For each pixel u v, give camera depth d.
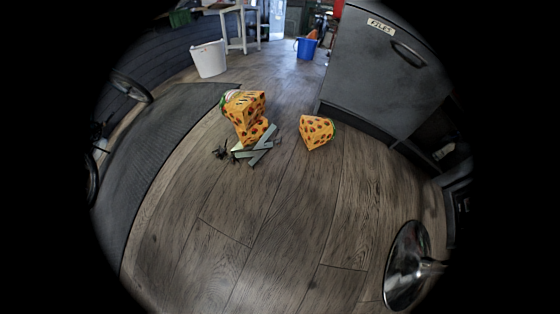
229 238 0.279
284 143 0.434
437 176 0.365
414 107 0.241
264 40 2.158
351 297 0.196
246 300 0.197
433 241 0.236
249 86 0.642
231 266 0.243
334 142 0.454
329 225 0.309
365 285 0.211
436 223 0.277
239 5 0.529
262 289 0.218
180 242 0.251
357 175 0.390
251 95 0.283
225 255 0.255
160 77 0.791
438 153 0.332
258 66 0.858
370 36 0.157
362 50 0.206
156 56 0.580
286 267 0.252
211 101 0.553
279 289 0.221
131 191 0.287
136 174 0.326
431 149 0.404
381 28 0.118
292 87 0.655
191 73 0.874
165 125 0.466
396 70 0.194
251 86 0.642
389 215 0.319
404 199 0.348
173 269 0.204
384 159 0.438
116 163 0.335
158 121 0.487
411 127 0.303
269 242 0.283
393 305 0.136
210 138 0.432
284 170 0.383
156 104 0.591
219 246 0.265
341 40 0.209
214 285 0.208
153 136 0.430
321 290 0.218
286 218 0.316
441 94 0.131
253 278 0.232
